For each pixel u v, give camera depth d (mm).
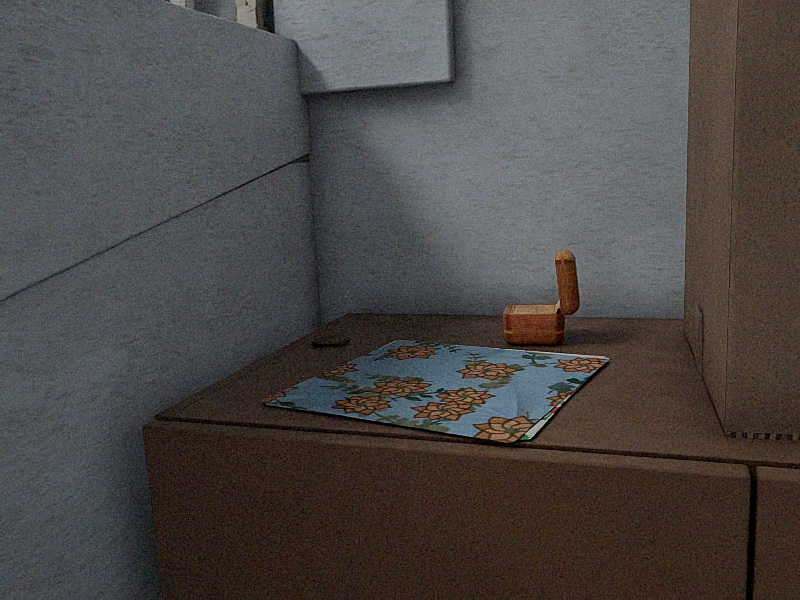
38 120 528
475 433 505
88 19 573
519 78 850
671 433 496
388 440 515
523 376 630
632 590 469
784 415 472
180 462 565
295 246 916
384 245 942
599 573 474
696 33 654
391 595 527
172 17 672
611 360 677
